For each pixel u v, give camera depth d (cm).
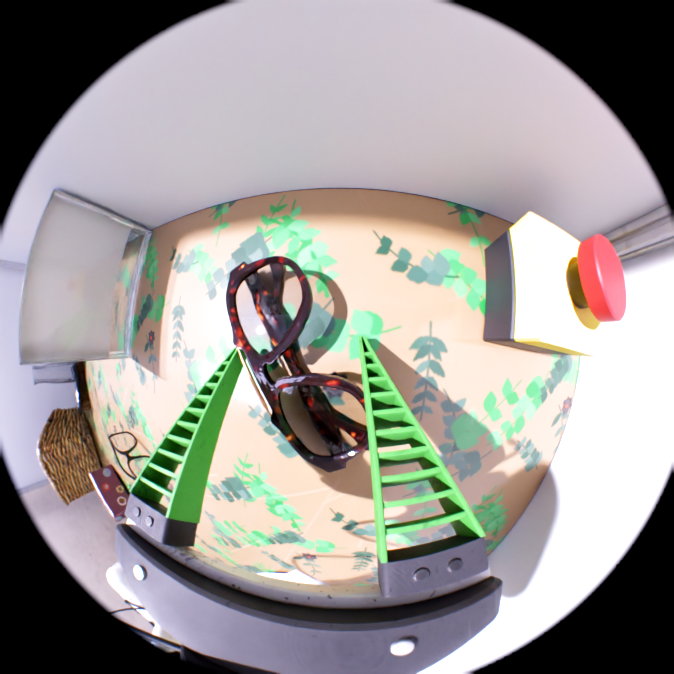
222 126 5.3
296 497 12.6
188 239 14.4
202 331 13.8
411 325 11.4
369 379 8.4
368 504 11.7
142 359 15.7
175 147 5.6
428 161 7.7
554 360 9.4
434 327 11.2
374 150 7.8
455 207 10.7
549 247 5.0
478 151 5.5
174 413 14.7
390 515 11.4
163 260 15.1
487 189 8.0
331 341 12.1
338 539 12.1
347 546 11.9
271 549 13.3
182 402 14.4
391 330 11.6
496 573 6.1
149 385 15.5
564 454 7.7
